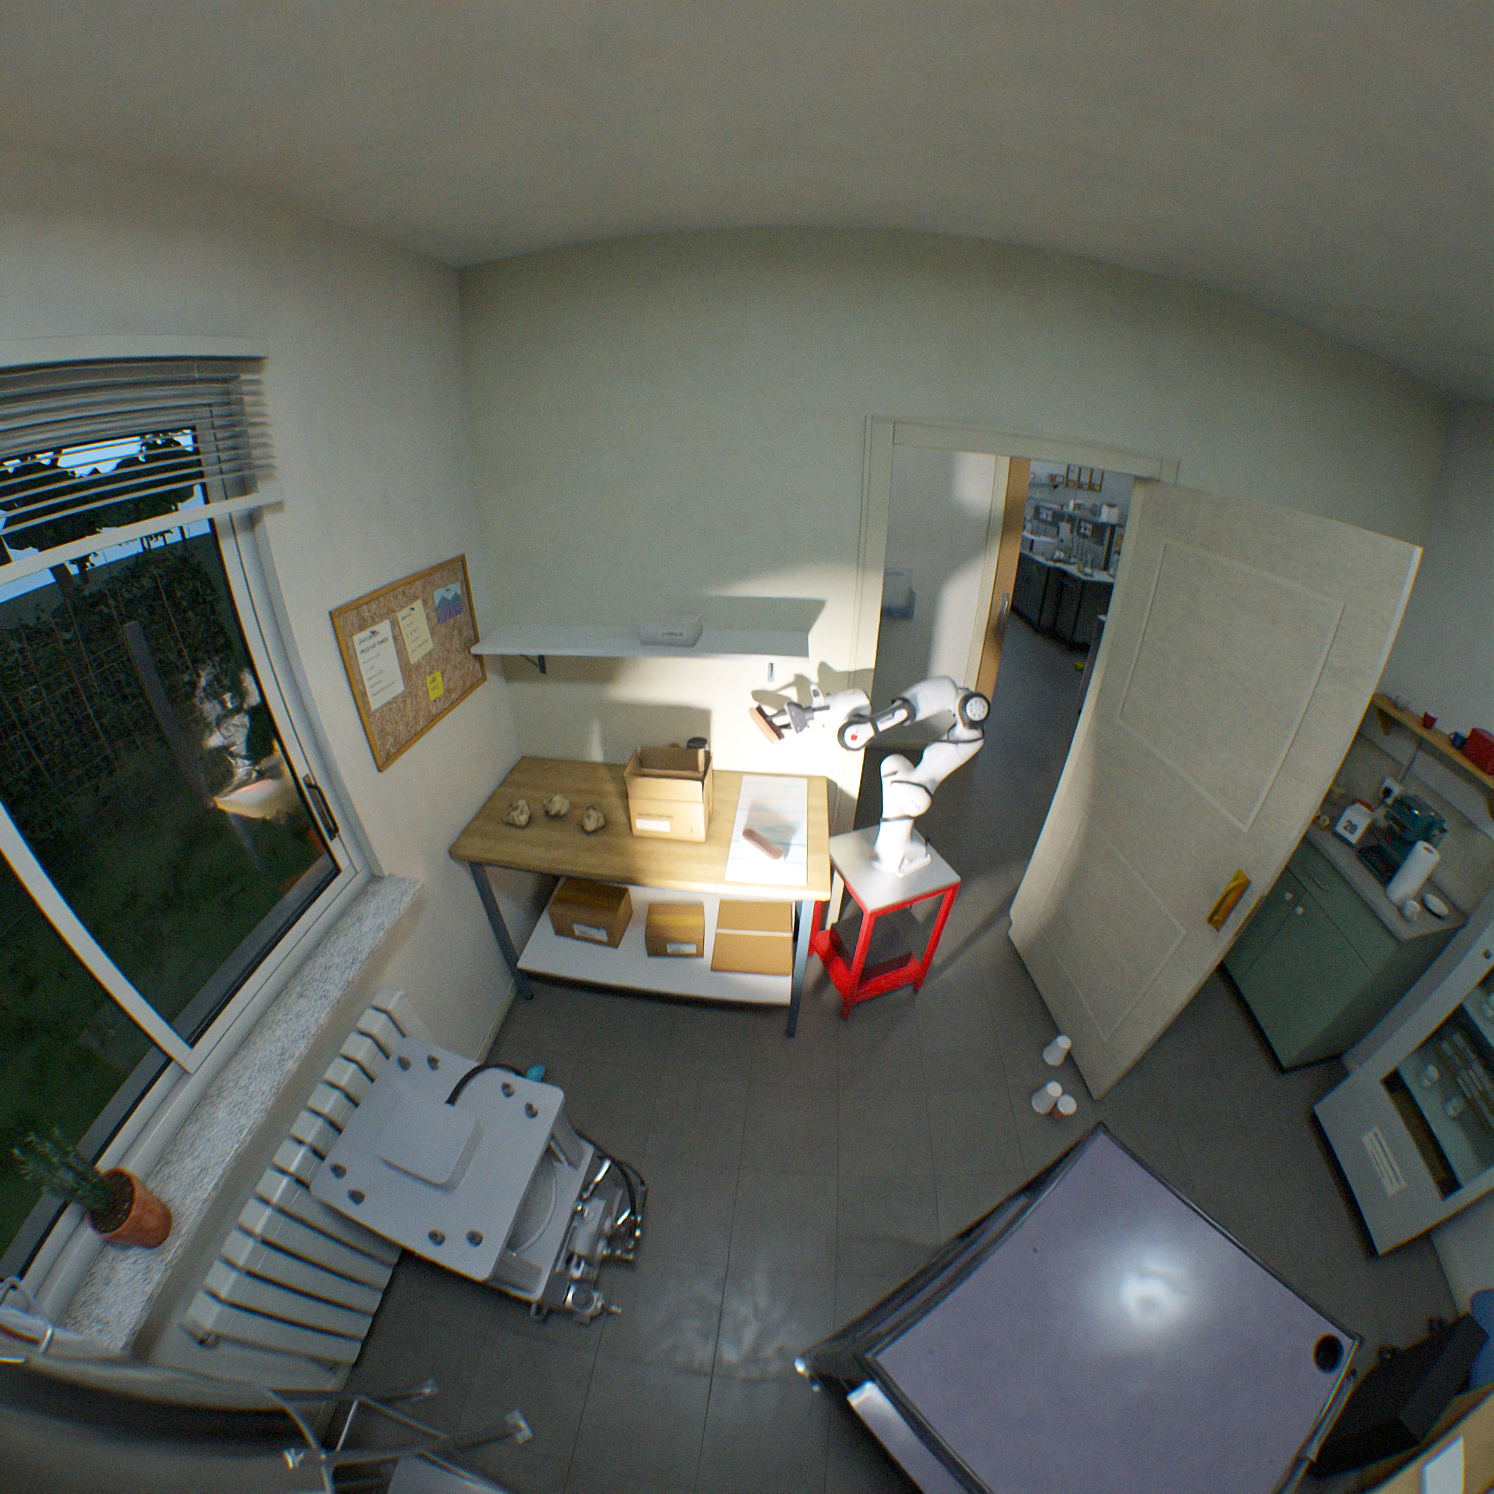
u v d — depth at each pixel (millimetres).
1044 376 1295
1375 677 712
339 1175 739
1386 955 1025
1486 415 749
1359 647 740
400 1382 746
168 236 475
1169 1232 497
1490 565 872
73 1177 338
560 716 2057
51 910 478
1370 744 1501
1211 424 1242
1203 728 1230
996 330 1259
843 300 1287
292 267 763
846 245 1207
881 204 1020
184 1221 474
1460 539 993
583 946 2041
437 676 1560
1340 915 1269
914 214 1053
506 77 500
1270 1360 256
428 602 1485
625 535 1700
